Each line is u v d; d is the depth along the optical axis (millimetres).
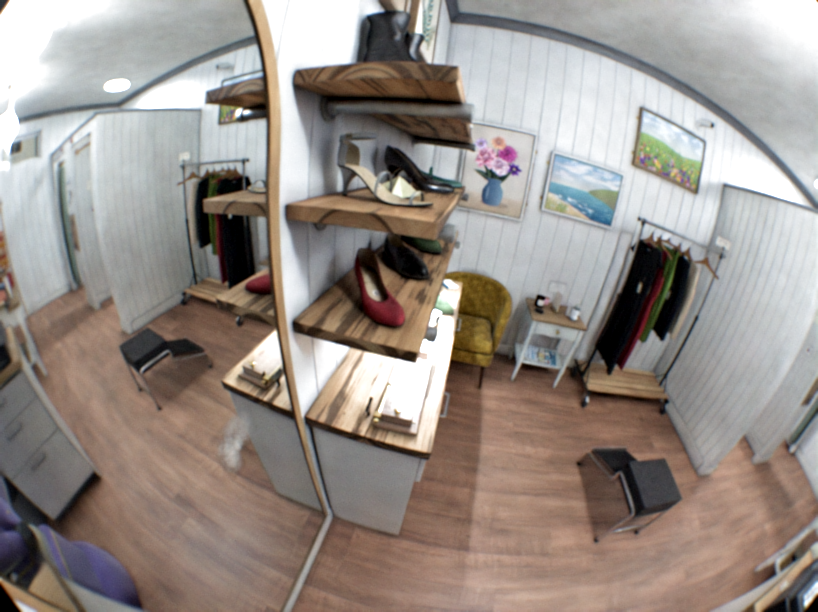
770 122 654
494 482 1407
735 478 1017
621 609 560
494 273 2283
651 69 1208
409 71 357
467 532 1124
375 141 860
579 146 1707
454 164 1991
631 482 964
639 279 1687
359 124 711
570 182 1816
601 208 1830
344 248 835
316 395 824
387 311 642
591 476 1401
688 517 921
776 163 974
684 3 393
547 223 2016
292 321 622
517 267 2218
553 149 1771
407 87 411
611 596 654
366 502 954
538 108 1665
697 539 742
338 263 816
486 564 957
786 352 692
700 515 891
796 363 905
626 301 1829
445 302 1379
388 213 477
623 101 1444
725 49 468
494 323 2207
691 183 1494
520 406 1989
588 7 882
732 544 539
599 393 2143
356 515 1054
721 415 1194
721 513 815
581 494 1290
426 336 711
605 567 826
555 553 971
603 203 1810
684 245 1744
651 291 1612
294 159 486
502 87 1657
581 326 1922
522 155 1823
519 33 1420
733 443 1014
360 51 568
